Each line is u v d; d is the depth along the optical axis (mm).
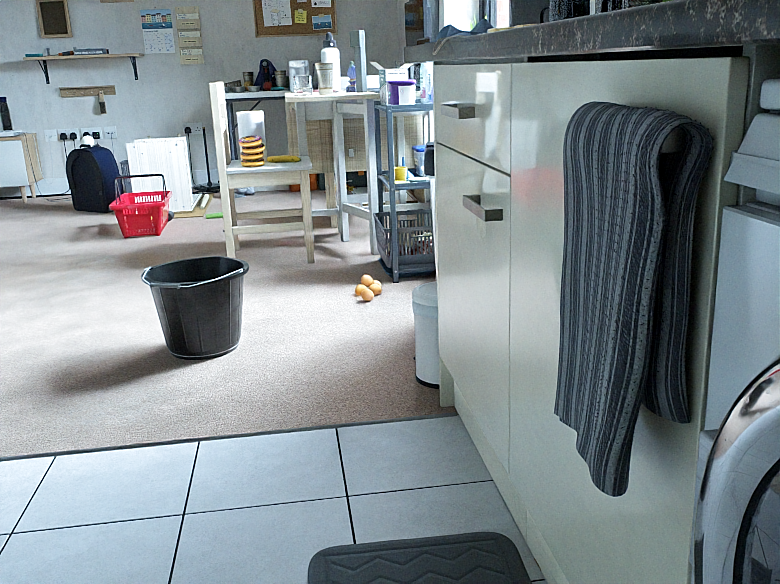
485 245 1411
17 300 3129
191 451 1823
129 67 5774
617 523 899
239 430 1919
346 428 1906
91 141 5076
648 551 821
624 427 714
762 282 580
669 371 693
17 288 3309
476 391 1577
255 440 1863
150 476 1717
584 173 777
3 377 2323
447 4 4296
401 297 2958
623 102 797
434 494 1599
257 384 2195
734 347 624
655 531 801
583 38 838
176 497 1627
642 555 837
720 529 575
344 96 3319
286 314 2810
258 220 4588
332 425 1920
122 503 1613
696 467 708
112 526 1532
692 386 701
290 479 1681
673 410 703
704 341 675
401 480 1658
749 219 590
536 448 1194
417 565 1358
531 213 1128
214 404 2074
